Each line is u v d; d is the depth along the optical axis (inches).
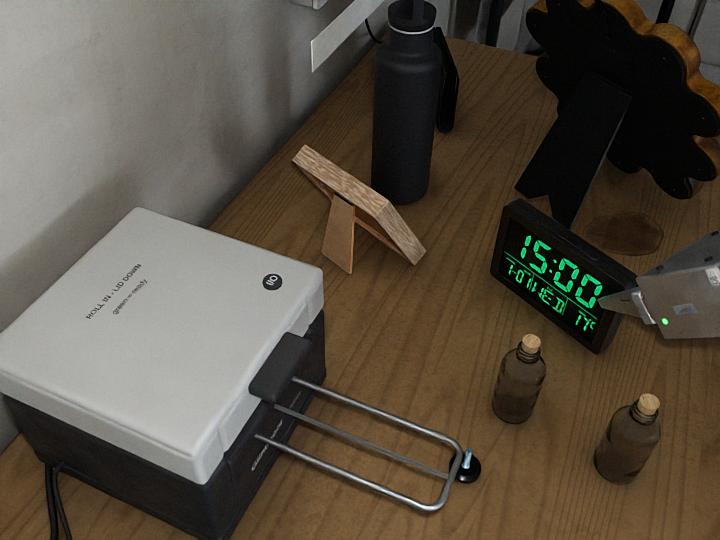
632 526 22.86
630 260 31.69
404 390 26.51
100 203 26.25
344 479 23.89
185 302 21.35
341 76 43.83
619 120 30.53
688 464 24.48
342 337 28.29
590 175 31.86
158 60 26.80
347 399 22.26
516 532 22.66
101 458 20.98
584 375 27.12
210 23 29.18
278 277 21.96
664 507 23.34
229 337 20.40
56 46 21.97
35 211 23.32
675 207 34.38
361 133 38.50
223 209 35.13
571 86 34.24
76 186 24.77
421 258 31.60
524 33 63.98
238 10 30.82
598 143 31.40
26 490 23.45
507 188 35.26
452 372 27.14
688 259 21.12
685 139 29.52
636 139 32.82
